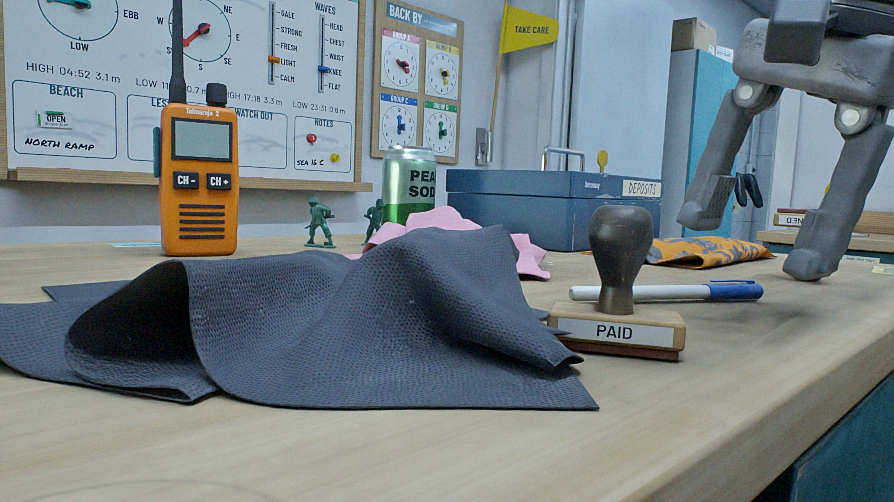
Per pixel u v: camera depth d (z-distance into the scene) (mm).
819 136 2068
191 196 512
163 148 501
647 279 499
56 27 1665
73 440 154
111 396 186
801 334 315
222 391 195
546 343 217
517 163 2992
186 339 237
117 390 188
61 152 1702
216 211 524
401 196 721
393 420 177
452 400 191
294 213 2261
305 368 203
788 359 264
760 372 242
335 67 2299
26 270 413
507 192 739
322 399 186
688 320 339
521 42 2811
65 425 163
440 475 144
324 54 2260
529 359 216
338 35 2294
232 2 1999
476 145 2910
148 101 1848
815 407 248
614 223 250
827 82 331
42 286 348
